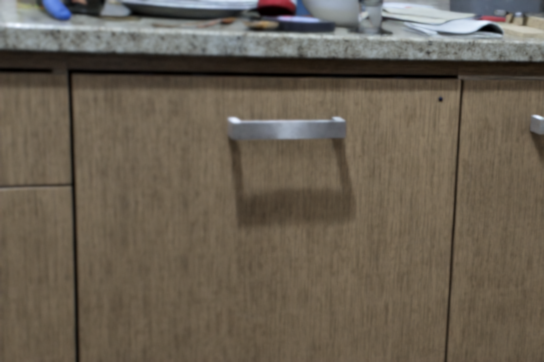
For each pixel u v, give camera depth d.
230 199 1.620
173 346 1.636
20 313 1.524
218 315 1.656
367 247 1.745
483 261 1.854
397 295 1.792
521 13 1.986
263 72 1.622
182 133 1.564
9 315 1.518
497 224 1.849
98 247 1.550
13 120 1.460
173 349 1.637
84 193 1.523
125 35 1.483
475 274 1.853
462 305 1.856
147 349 1.618
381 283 1.773
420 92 1.722
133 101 1.523
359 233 1.732
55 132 1.487
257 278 1.671
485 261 1.856
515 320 1.915
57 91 1.475
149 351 1.621
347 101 1.668
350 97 1.669
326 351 1.756
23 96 1.458
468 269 1.844
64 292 1.544
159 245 1.588
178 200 1.585
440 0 2.382
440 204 1.788
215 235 1.623
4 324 1.518
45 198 1.501
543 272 1.918
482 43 1.735
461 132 1.773
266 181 1.639
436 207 1.786
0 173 1.468
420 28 1.773
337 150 1.680
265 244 1.663
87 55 1.505
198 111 1.567
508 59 1.764
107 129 1.516
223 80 1.573
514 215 1.861
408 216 1.766
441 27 1.799
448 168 1.778
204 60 1.578
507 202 1.848
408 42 1.675
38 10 1.642
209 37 1.534
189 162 1.579
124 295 1.583
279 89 1.614
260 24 1.591
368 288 1.764
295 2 1.764
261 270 1.670
